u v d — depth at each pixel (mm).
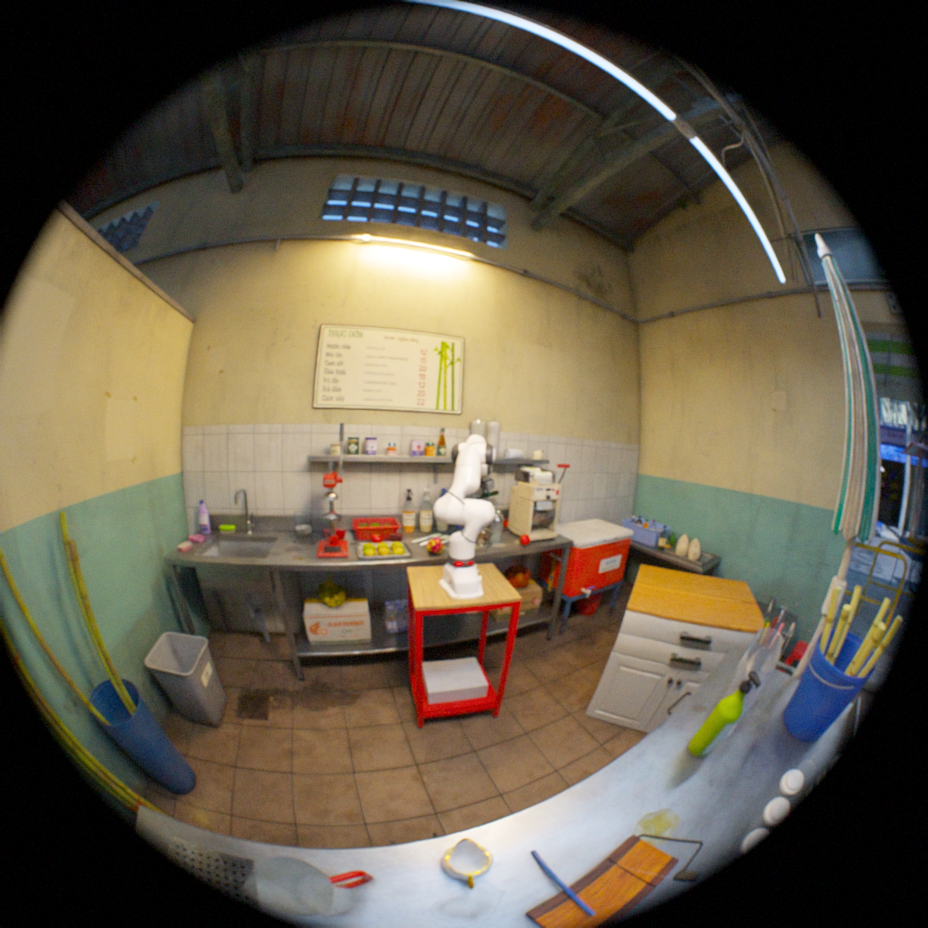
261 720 985
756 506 1564
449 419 2088
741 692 282
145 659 665
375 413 1909
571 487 2548
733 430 1782
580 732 1084
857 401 230
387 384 1894
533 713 1283
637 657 1062
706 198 1249
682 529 2314
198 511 1451
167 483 1279
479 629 1857
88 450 556
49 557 273
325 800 626
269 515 1725
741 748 235
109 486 713
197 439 1490
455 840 233
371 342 1815
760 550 1482
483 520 1205
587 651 1815
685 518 2290
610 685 1140
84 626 373
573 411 2460
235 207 1220
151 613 909
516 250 2085
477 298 2034
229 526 1574
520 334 2194
